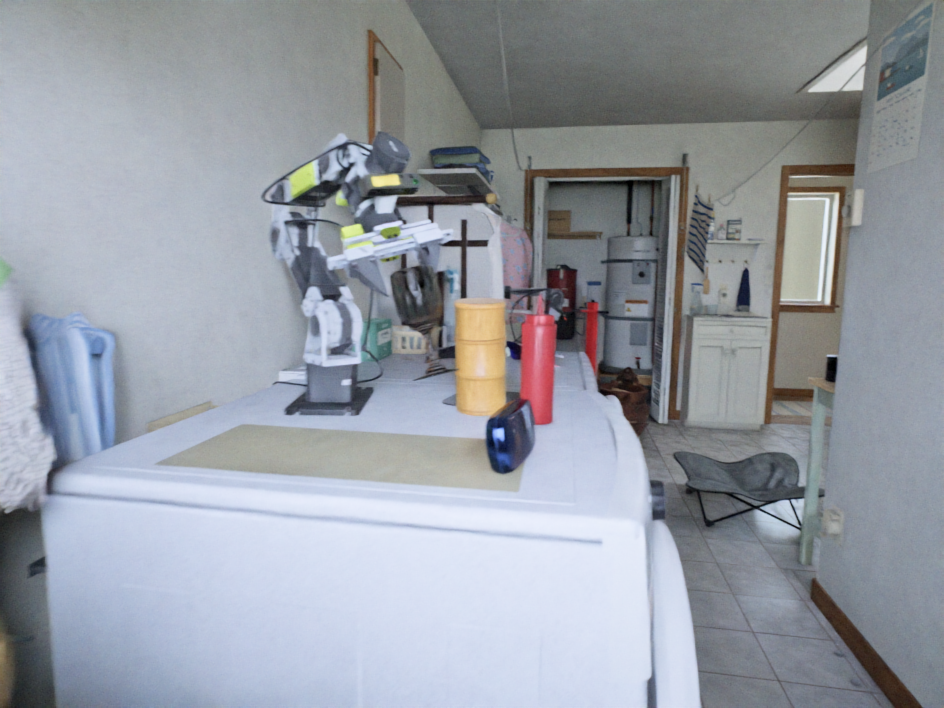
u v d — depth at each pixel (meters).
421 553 0.630
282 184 1.108
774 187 4.699
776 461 3.190
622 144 4.867
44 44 0.852
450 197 1.933
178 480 0.690
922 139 1.648
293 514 0.655
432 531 0.628
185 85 1.166
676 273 4.909
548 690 0.623
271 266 1.537
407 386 1.280
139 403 1.069
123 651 0.718
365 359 1.671
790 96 4.002
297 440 0.856
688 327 4.815
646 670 0.607
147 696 0.718
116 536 0.699
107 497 0.698
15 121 0.811
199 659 0.698
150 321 1.091
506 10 2.756
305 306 1.083
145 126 1.059
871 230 1.906
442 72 3.484
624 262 5.237
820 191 5.788
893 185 1.786
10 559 0.825
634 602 0.595
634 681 0.605
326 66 1.835
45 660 0.887
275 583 0.667
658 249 5.133
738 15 2.774
